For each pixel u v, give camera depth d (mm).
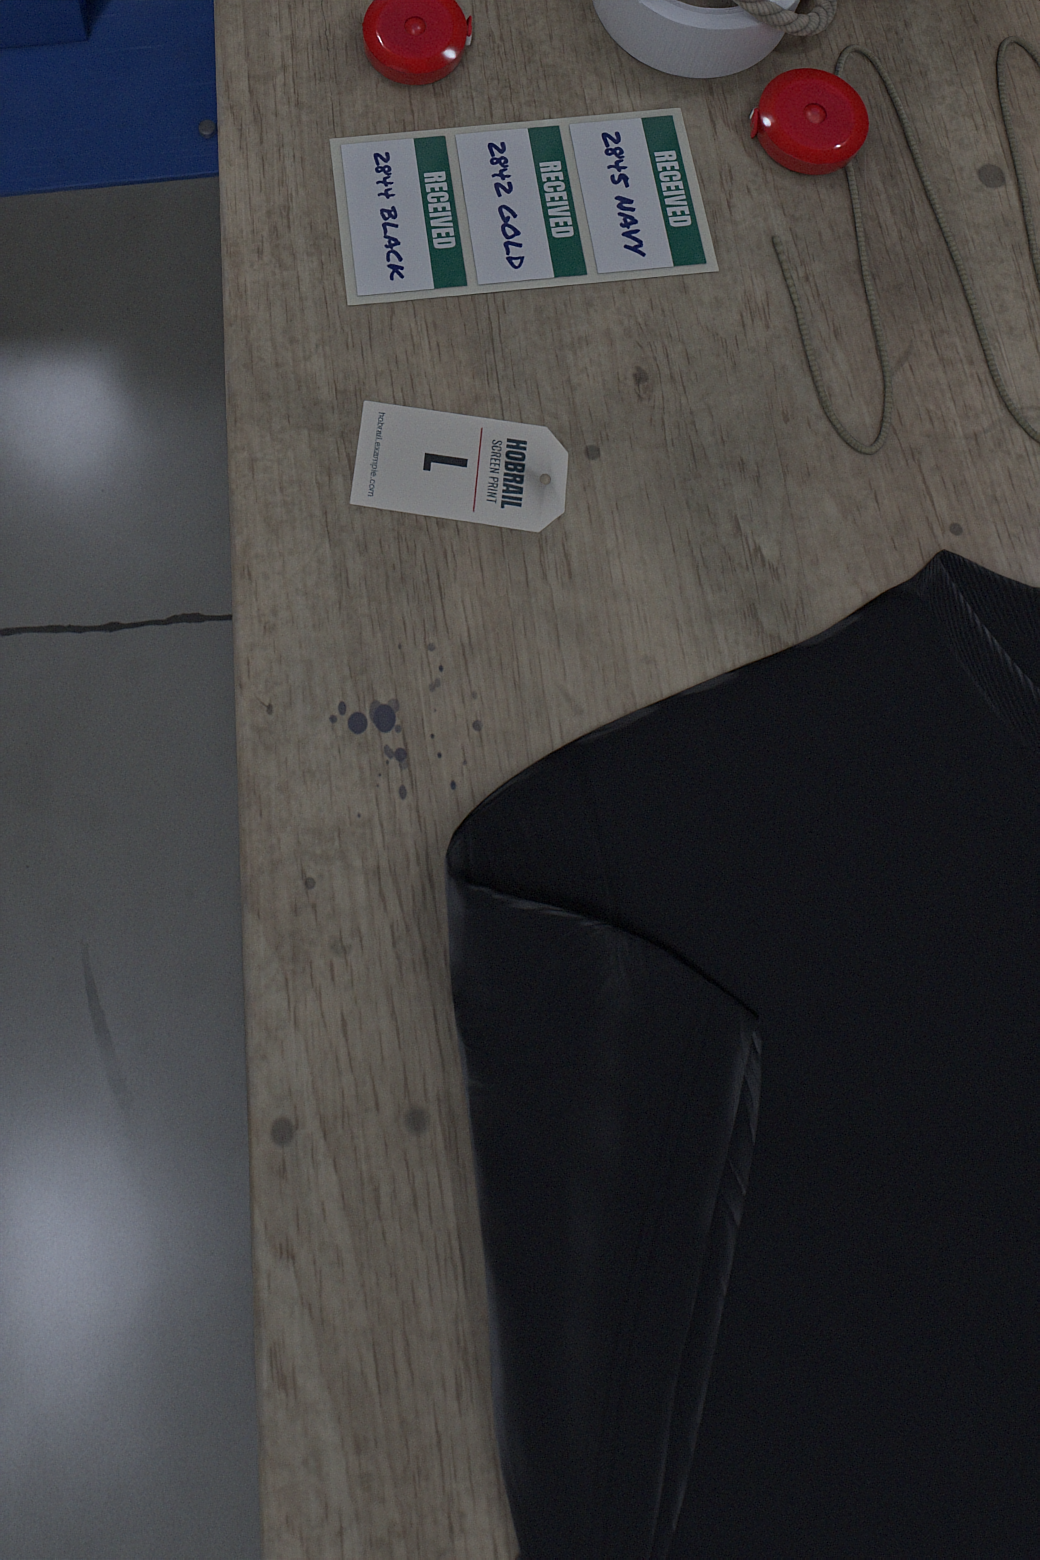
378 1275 536
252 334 703
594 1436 504
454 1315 530
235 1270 1228
